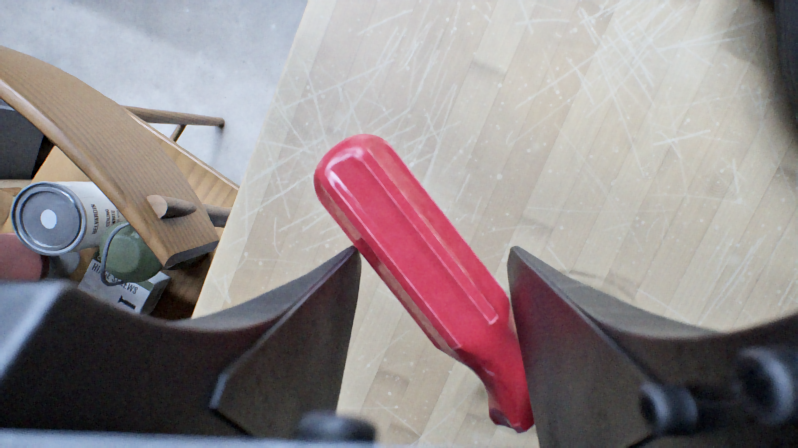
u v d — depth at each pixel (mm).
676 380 52
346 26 243
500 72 245
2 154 1049
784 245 254
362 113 249
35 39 1168
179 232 430
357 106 248
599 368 73
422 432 272
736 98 244
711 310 259
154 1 1151
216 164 1200
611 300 86
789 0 212
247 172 254
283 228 258
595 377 75
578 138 248
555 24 241
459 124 248
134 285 724
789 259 254
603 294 90
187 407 52
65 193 629
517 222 255
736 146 247
